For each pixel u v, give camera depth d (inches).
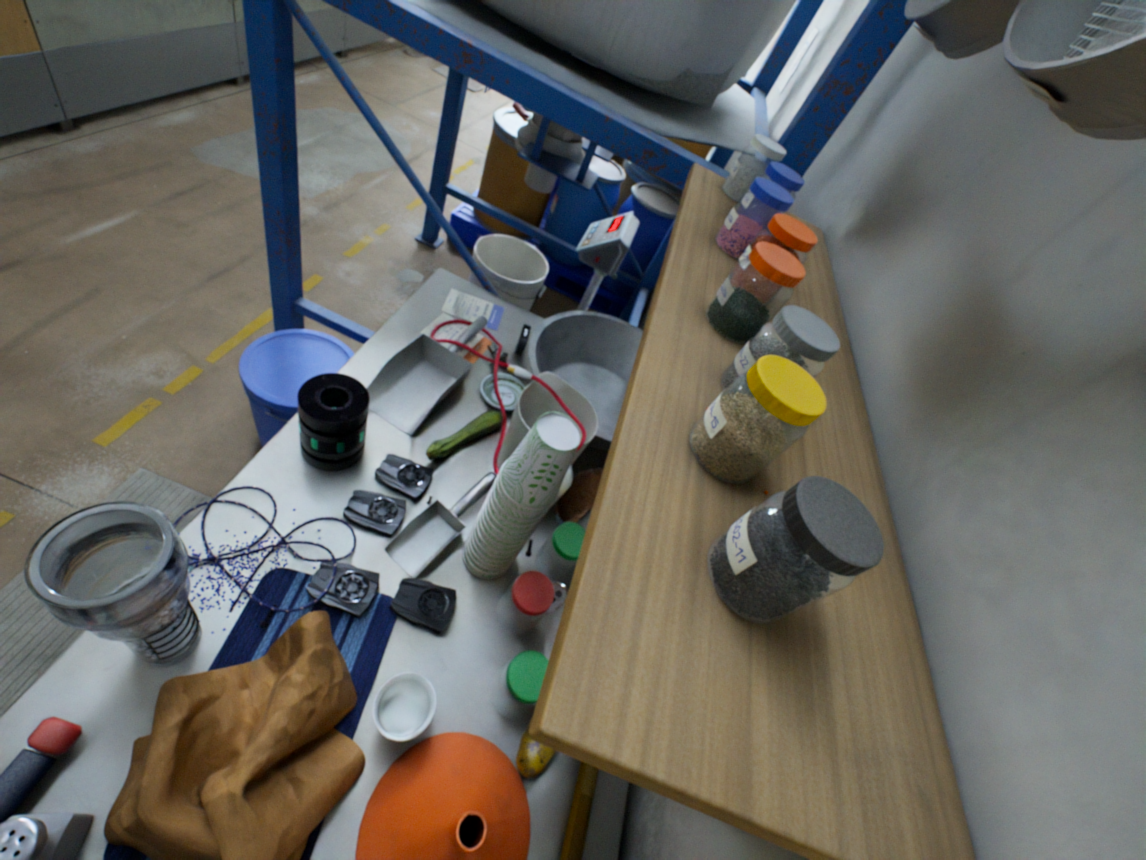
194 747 19.95
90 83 87.31
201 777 20.19
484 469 34.65
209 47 105.24
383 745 23.20
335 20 136.34
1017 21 14.94
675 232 26.66
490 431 35.98
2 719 19.52
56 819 16.80
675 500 14.61
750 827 10.15
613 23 40.62
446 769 21.88
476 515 32.24
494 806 21.21
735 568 12.31
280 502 28.40
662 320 20.55
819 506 11.21
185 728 19.28
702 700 11.16
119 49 89.20
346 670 23.91
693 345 20.19
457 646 26.97
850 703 12.45
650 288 97.48
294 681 20.74
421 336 37.32
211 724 20.48
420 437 34.43
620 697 10.57
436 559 29.52
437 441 33.13
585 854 23.32
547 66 42.80
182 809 18.52
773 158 30.87
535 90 40.03
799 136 37.02
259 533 26.99
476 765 22.48
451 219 104.95
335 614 25.74
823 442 19.16
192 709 19.67
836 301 28.40
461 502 30.84
